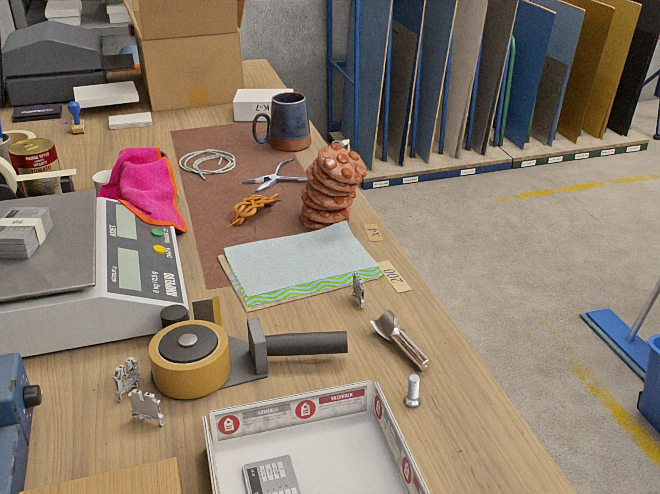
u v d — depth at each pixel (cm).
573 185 324.5
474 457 78.5
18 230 96.4
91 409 85.6
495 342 227.3
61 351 95.2
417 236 286.2
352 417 83.6
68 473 77.3
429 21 320.8
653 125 386.3
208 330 89.4
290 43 342.4
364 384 81.9
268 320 100.5
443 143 339.8
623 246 277.6
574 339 228.3
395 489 74.6
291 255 114.6
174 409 85.4
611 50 343.2
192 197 133.8
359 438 80.8
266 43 339.2
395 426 76.1
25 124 167.8
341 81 359.9
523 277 259.6
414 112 326.8
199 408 85.5
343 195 118.6
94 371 91.6
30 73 174.0
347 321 100.1
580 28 318.7
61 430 82.8
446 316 100.8
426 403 85.8
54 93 177.9
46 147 128.6
